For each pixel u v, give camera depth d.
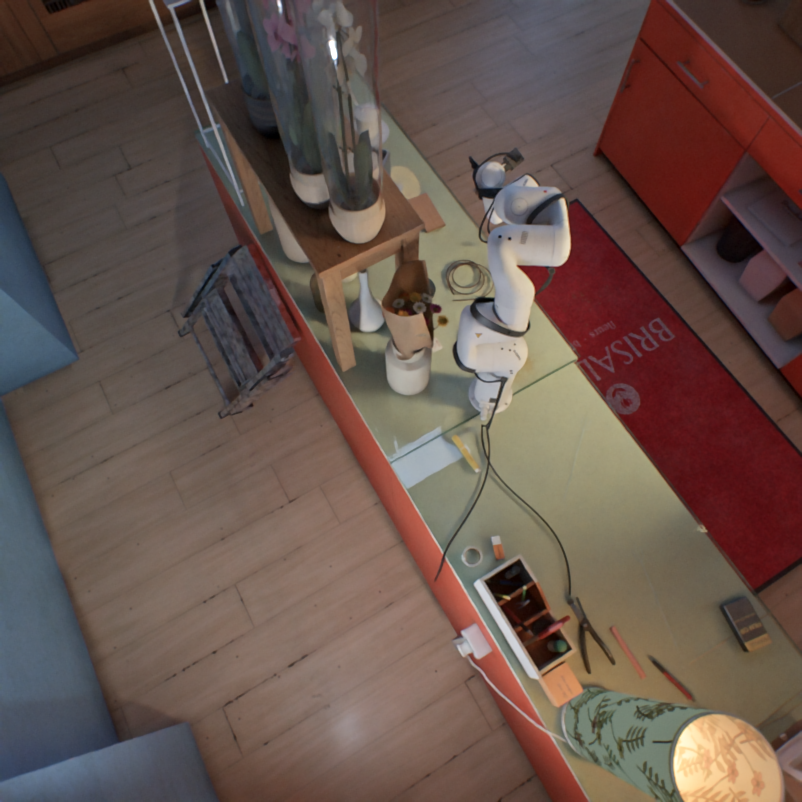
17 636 1.964
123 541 2.512
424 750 2.204
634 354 2.817
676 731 0.856
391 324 1.425
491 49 3.635
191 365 2.827
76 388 2.788
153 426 2.710
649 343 2.839
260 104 1.358
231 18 1.498
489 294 1.895
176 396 2.766
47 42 3.447
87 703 2.158
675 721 0.883
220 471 2.625
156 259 3.064
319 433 2.688
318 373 2.316
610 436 1.707
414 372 1.613
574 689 1.392
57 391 2.783
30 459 2.656
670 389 2.746
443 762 2.189
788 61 2.300
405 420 1.733
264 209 1.895
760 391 2.743
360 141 1.157
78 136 3.398
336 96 2.238
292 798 2.151
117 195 3.229
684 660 1.479
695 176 2.688
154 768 1.826
